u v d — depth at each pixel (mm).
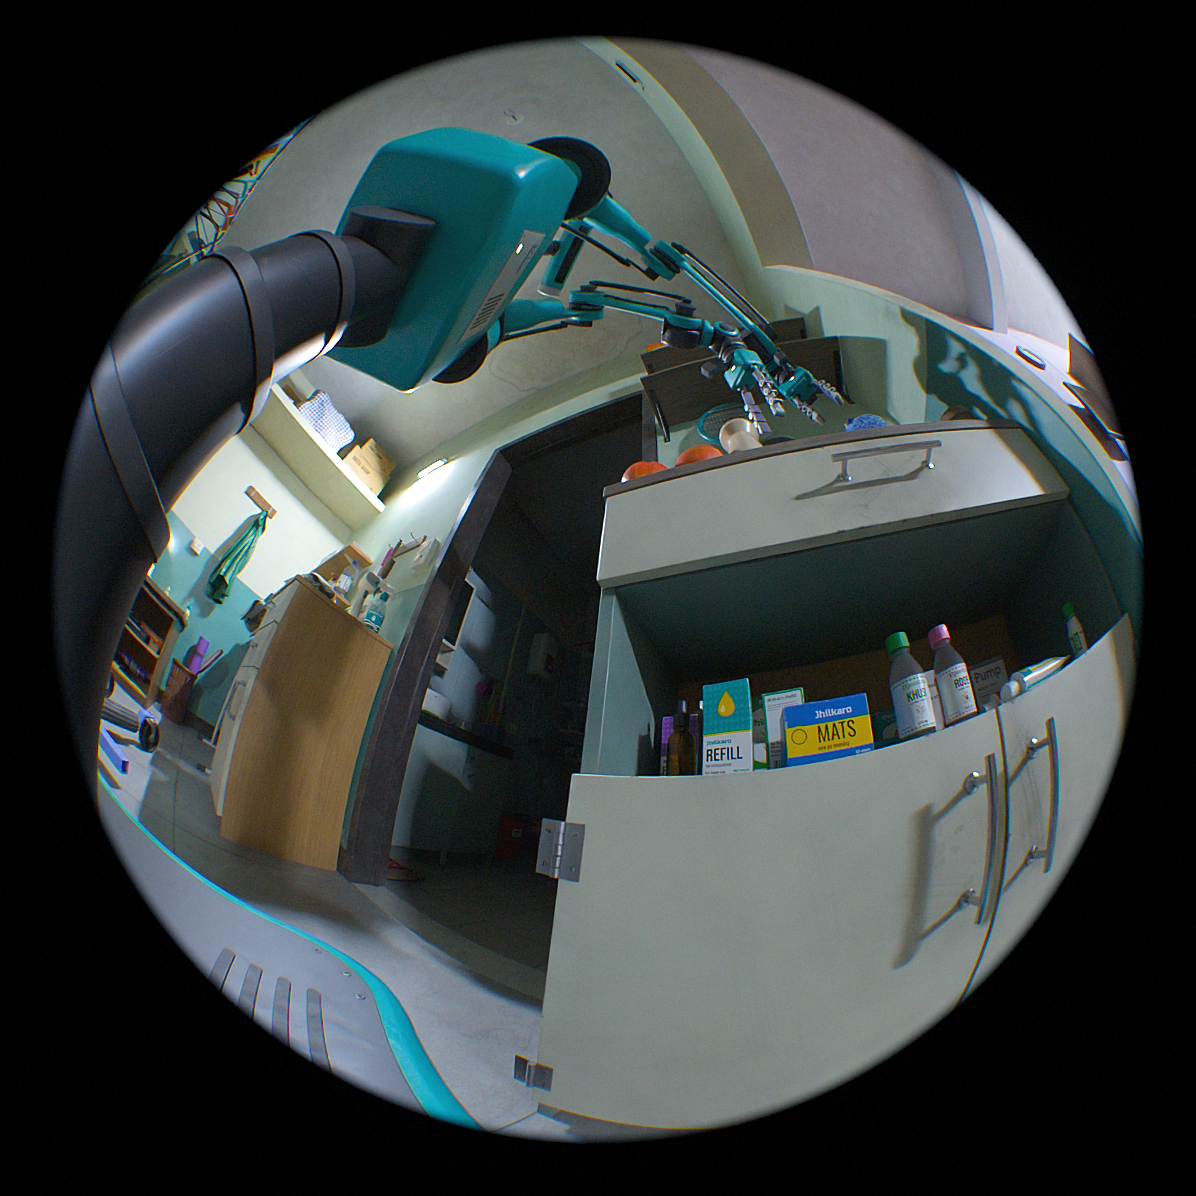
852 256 1016
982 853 66
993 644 315
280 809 546
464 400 2386
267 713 619
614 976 141
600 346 1996
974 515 212
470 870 1260
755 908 145
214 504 1330
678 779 228
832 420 837
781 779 195
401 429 2598
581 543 3645
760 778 202
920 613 361
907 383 505
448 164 111
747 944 128
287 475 1967
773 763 299
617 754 318
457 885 965
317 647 832
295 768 648
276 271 67
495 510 2936
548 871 217
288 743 655
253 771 514
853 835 144
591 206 285
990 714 122
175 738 581
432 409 2446
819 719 249
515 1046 146
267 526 1801
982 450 218
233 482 1481
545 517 3389
